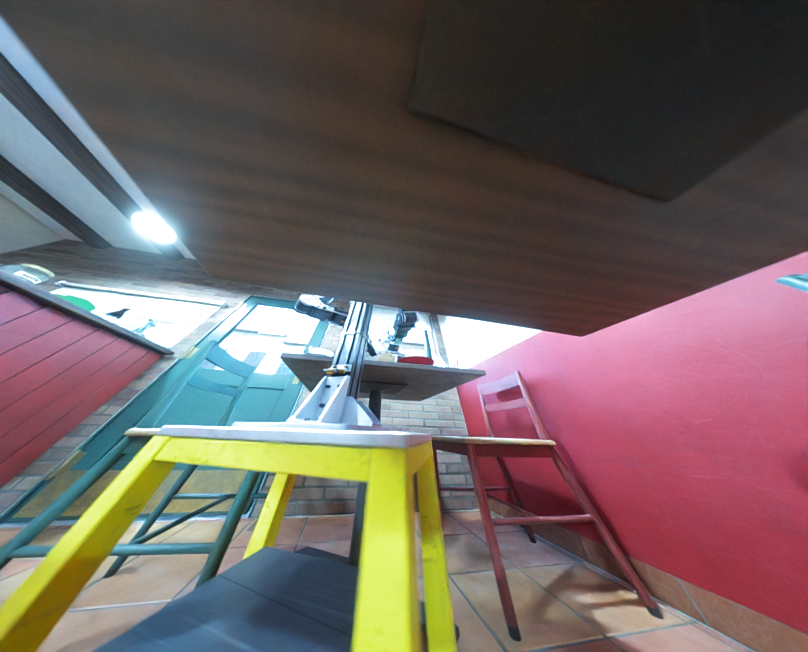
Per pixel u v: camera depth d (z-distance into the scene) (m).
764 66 0.104
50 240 1.961
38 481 0.811
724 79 0.108
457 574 0.550
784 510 0.369
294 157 0.149
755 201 0.167
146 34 0.104
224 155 0.149
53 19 0.101
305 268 0.250
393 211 0.183
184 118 0.132
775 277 0.423
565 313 0.324
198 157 0.150
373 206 0.179
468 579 0.530
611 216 0.181
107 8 0.098
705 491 0.450
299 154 0.147
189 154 0.149
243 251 0.229
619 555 0.499
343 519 0.867
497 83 0.111
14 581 0.475
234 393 0.863
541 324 0.358
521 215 0.183
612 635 0.392
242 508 0.404
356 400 0.395
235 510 0.396
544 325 0.361
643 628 0.408
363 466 0.163
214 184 0.167
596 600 0.474
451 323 1.942
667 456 0.512
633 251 0.214
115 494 0.200
